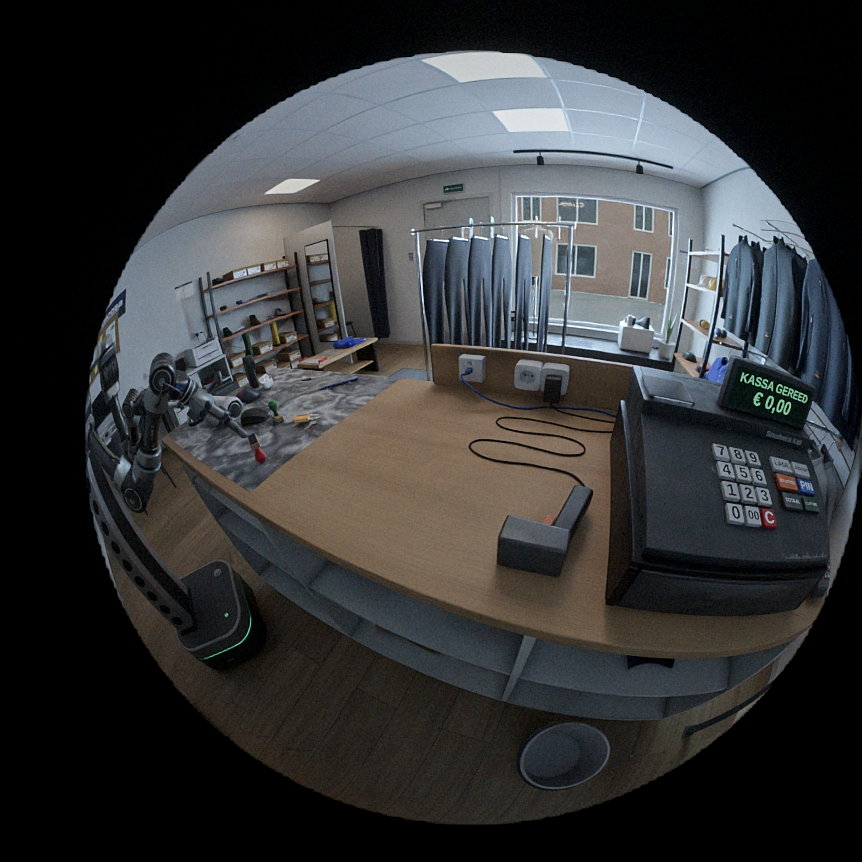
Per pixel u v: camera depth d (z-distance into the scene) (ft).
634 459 1.329
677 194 7.645
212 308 8.210
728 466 1.016
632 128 4.095
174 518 5.116
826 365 1.803
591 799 1.156
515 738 2.396
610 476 1.790
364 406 2.720
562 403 2.651
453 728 2.547
